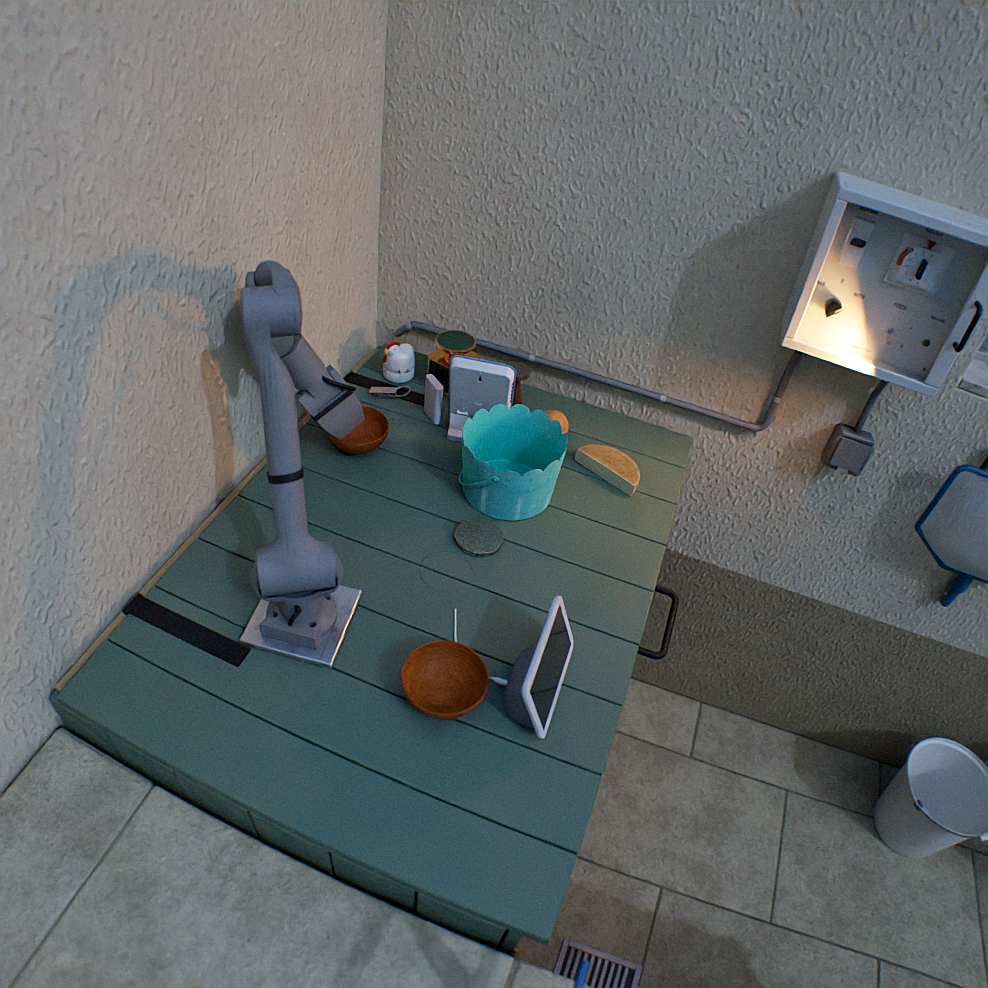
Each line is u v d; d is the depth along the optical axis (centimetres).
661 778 188.3
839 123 106.2
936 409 129.0
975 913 162.7
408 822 84.4
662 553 124.0
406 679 96.0
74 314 79.4
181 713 91.2
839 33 98.0
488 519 125.7
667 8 105.1
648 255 133.6
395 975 78.2
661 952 153.1
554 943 153.1
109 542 99.3
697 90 111.7
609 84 116.3
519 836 84.5
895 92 100.0
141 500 104.0
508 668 103.3
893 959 153.4
